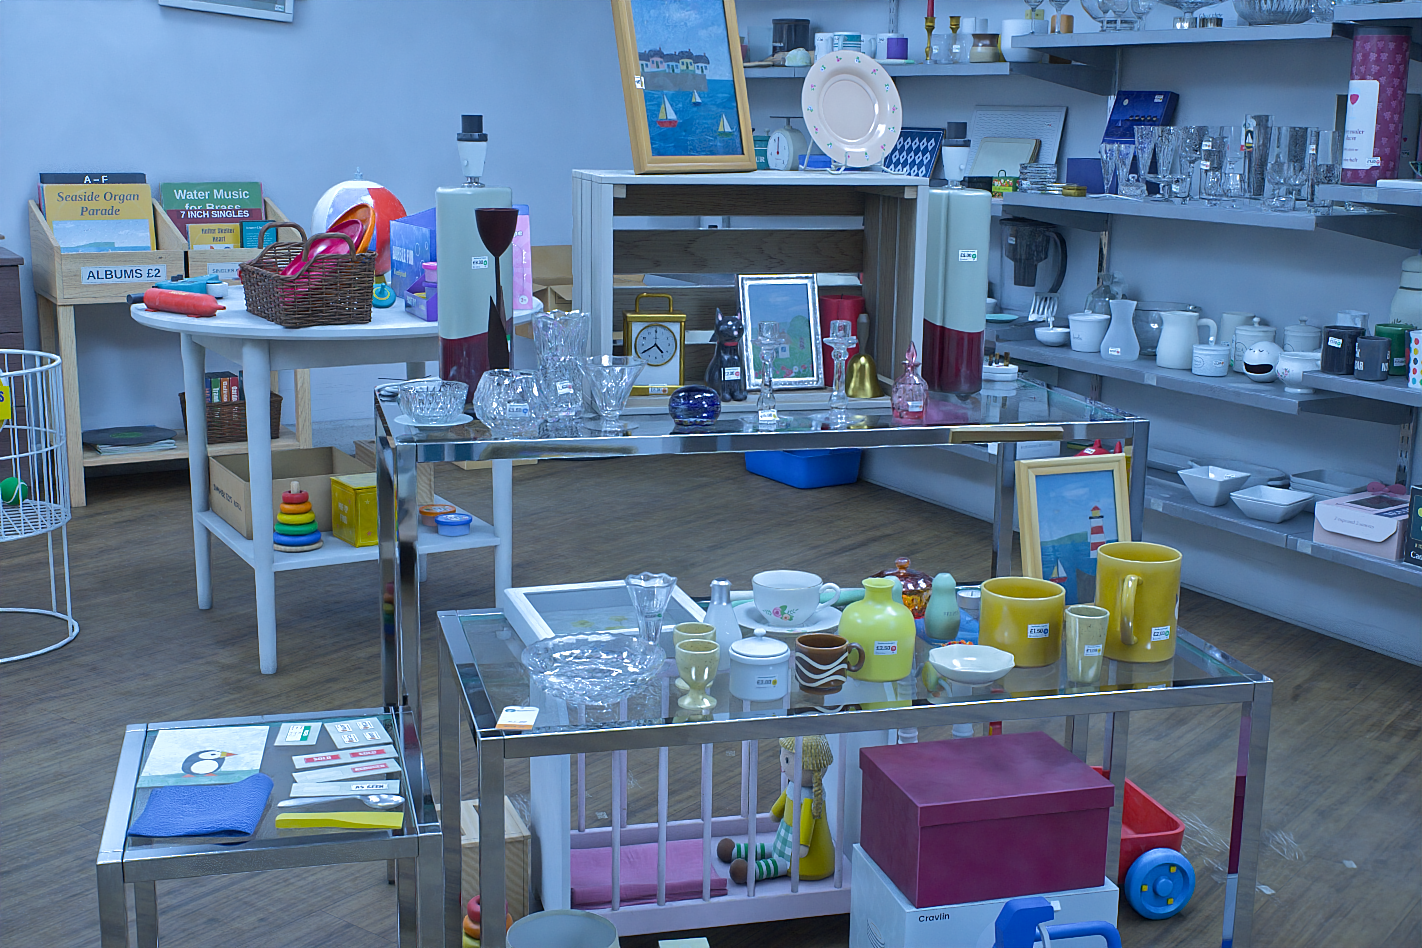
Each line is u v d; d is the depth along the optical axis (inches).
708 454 237.57
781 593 83.05
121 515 197.47
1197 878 108.09
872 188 98.50
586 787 120.94
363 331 135.81
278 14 217.13
